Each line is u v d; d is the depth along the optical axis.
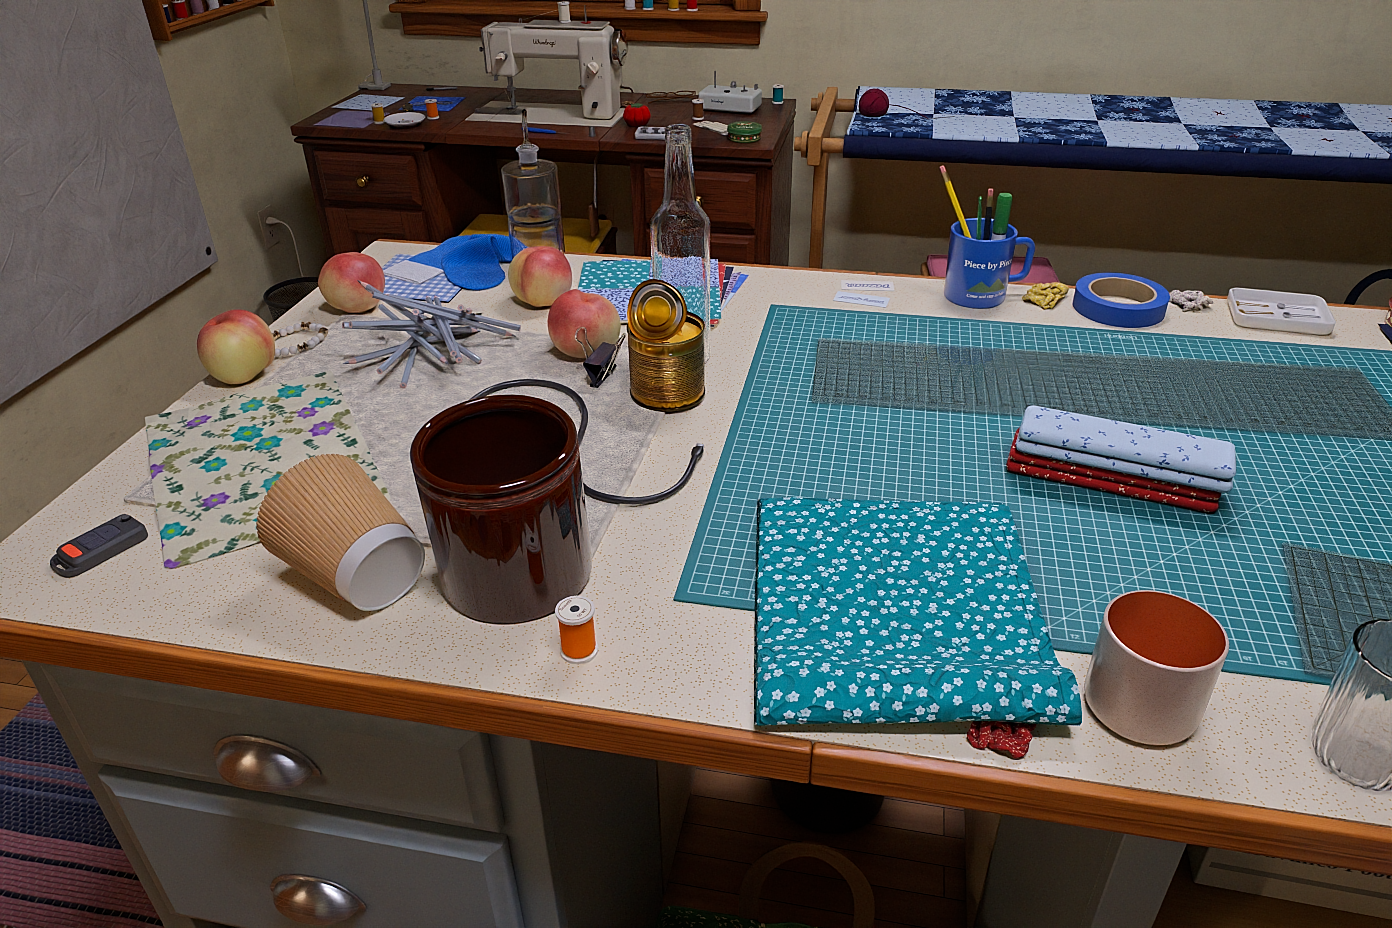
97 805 1.742
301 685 0.780
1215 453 0.907
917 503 0.926
